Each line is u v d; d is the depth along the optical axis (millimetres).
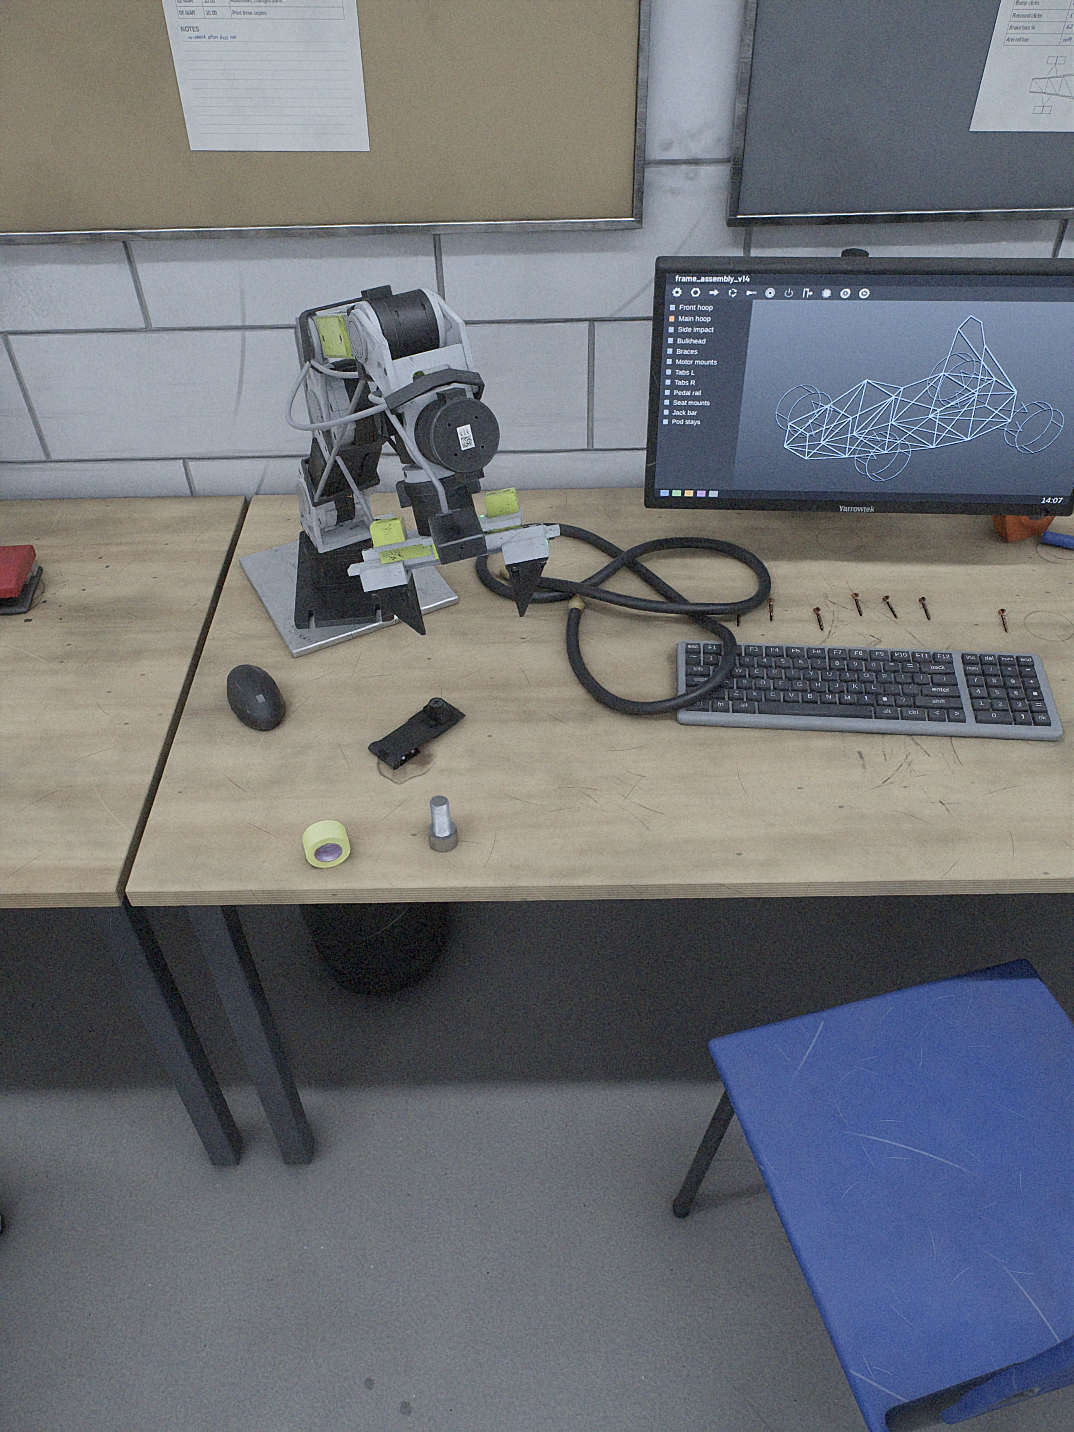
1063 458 1390
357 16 1288
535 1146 1750
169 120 1363
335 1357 1543
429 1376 1523
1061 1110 1289
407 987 1959
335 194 1421
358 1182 1715
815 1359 1528
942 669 1376
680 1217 1665
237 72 1326
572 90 1341
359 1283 1611
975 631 1463
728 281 1270
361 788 1290
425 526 1056
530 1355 1539
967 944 1996
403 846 1227
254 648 1471
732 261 1265
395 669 1435
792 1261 1619
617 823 1244
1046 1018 1374
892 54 1315
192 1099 1598
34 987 1976
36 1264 1640
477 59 1318
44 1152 1761
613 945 2011
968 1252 1180
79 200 1426
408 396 954
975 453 1394
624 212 1437
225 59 1317
